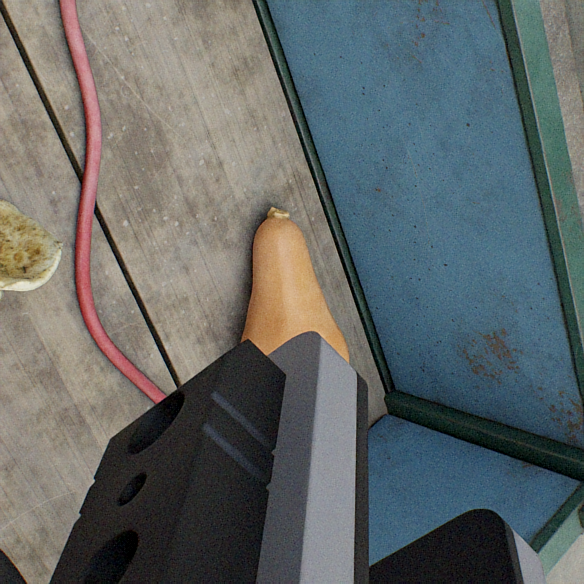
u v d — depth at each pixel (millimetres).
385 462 583
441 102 449
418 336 577
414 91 459
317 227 567
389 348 611
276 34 522
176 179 491
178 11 475
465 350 548
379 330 608
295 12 493
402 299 568
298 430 66
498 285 493
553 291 464
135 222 478
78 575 57
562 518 485
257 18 510
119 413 490
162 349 507
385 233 543
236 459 62
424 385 604
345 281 591
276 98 529
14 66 421
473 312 522
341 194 555
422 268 535
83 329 467
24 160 431
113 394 486
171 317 503
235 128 512
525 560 83
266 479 63
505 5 386
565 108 1764
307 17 488
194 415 63
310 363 74
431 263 526
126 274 485
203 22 486
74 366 467
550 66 409
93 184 449
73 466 476
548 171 421
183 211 497
